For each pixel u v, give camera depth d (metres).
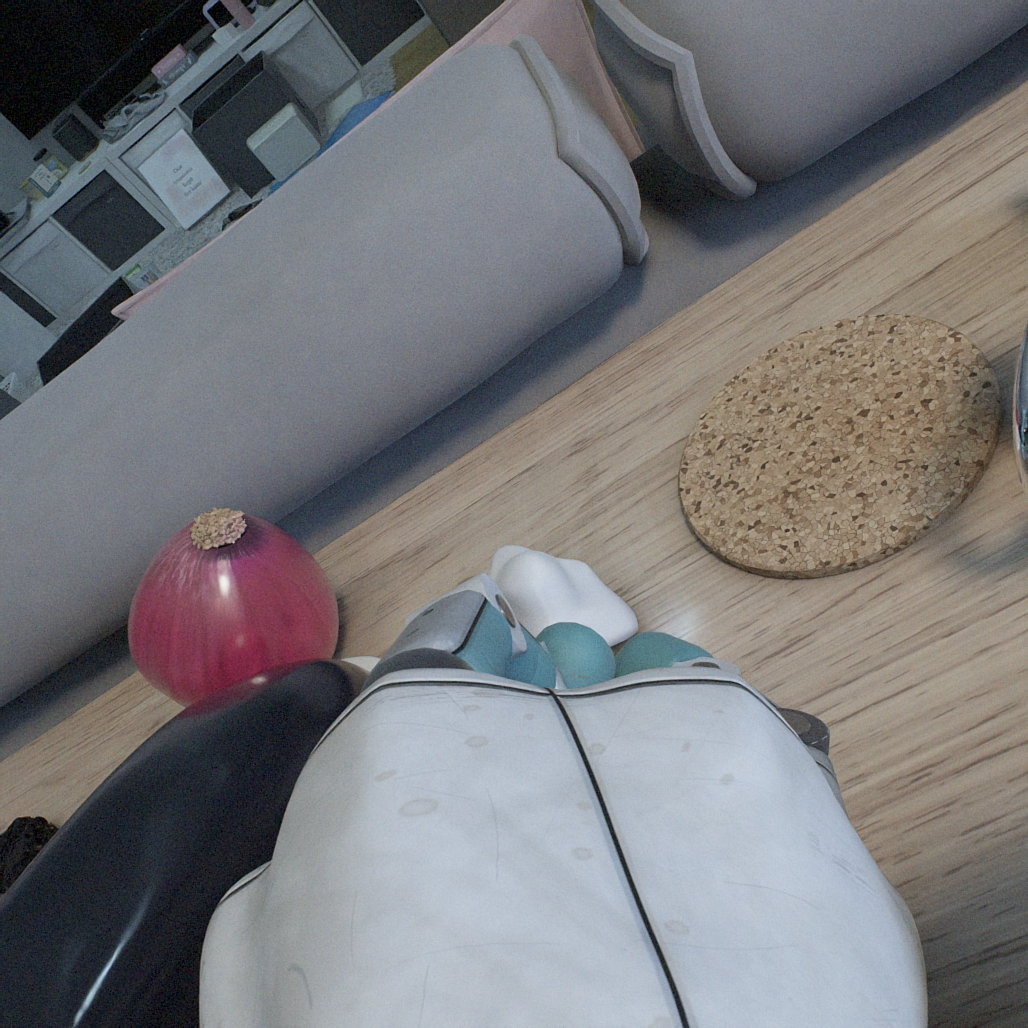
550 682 0.199
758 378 0.322
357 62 3.890
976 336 0.287
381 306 0.382
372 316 0.383
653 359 0.371
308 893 0.099
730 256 0.427
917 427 0.272
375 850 0.096
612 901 0.091
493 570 0.300
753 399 0.317
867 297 0.324
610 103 0.715
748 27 0.337
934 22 0.335
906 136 0.405
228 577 0.328
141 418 0.417
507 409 0.457
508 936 0.086
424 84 0.436
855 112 0.357
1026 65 0.391
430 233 0.375
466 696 0.115
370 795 0.102
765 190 0.423
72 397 0.459
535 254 0.373
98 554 0.432
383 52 3.881
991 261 0.301
